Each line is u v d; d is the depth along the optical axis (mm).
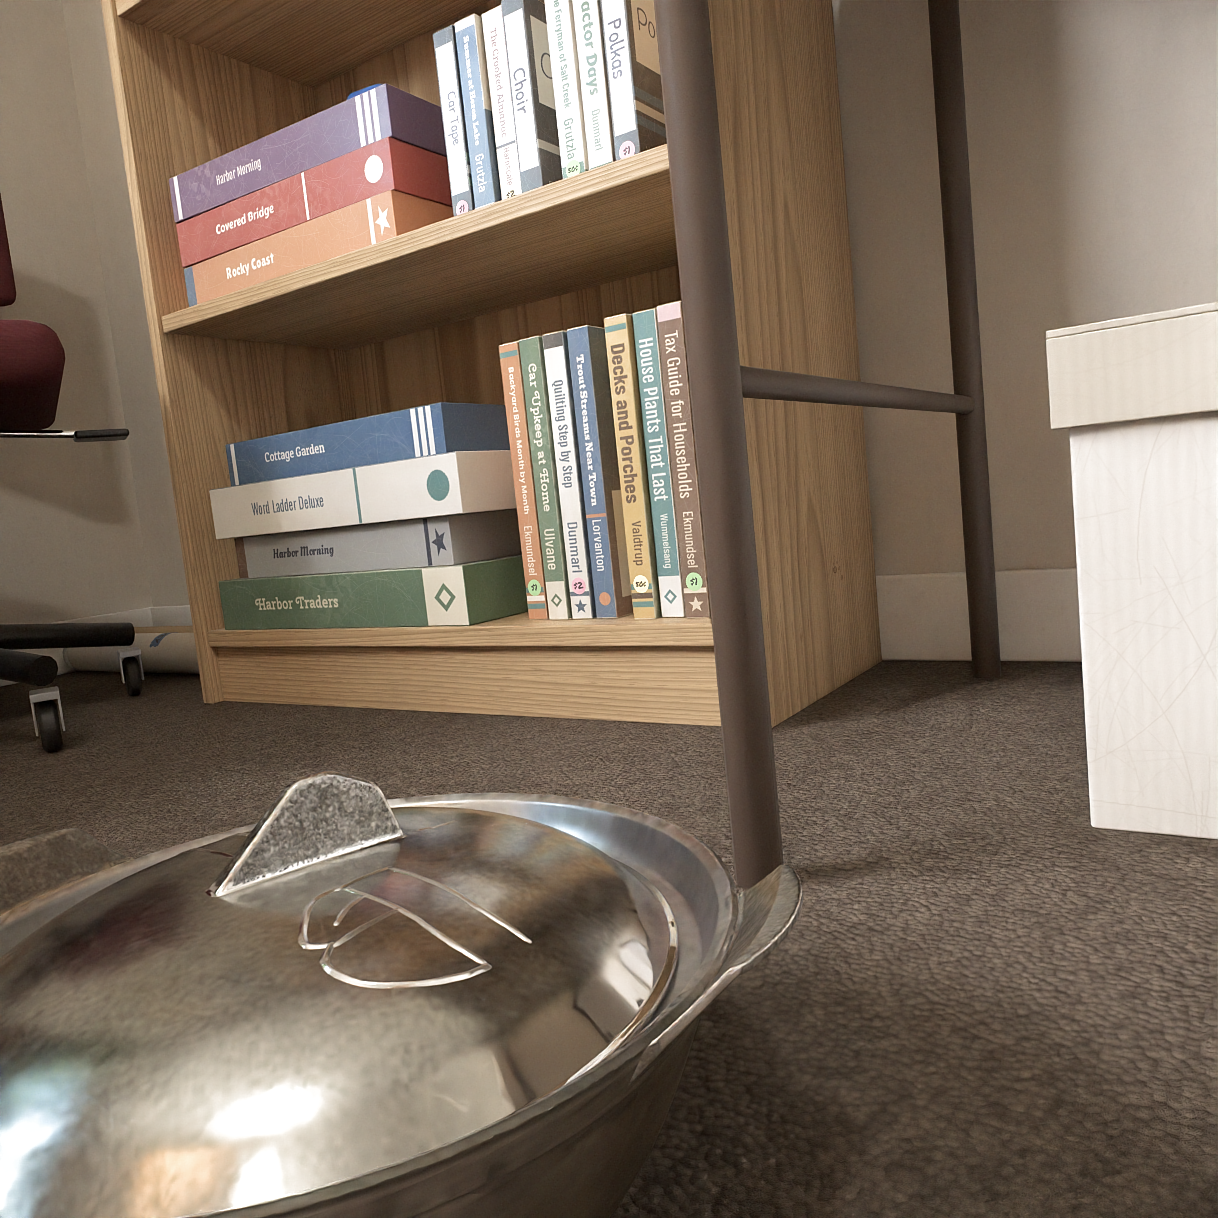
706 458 455
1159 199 836
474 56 899
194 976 221
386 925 236
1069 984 360
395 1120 193
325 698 1087
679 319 793
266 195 1033
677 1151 291
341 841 280
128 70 1119
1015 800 560
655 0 440
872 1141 286
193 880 273
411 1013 211
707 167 439
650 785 662
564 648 888
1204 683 469
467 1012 214
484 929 238
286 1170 185
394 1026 207
